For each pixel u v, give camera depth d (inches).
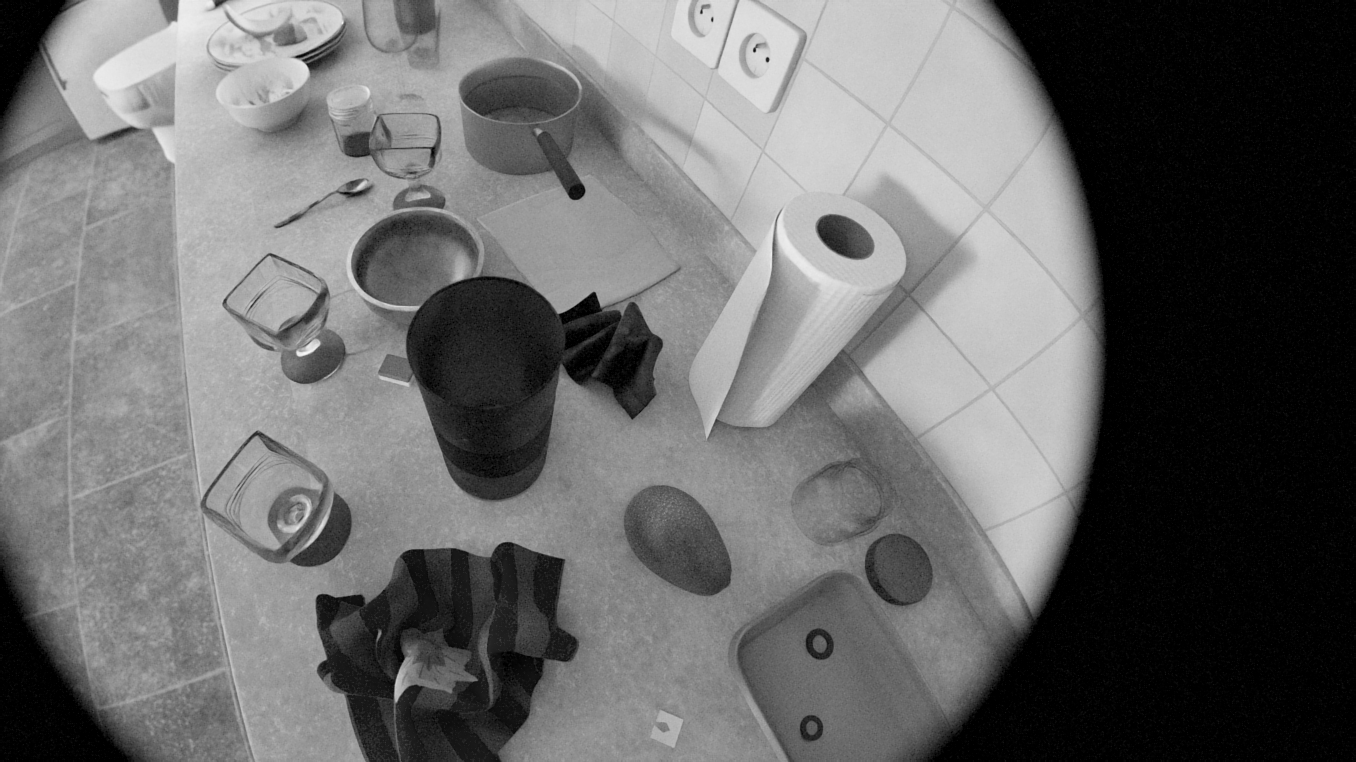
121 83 64.58
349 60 34.07
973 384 14.38
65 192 78.92
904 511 18.03
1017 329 12.53
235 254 24.06
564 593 16.46
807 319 13.90
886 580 16.13
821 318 13.65
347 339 21.57
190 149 28.60
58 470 52.76
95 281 68.10
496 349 16.54
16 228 74.34
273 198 26.24
